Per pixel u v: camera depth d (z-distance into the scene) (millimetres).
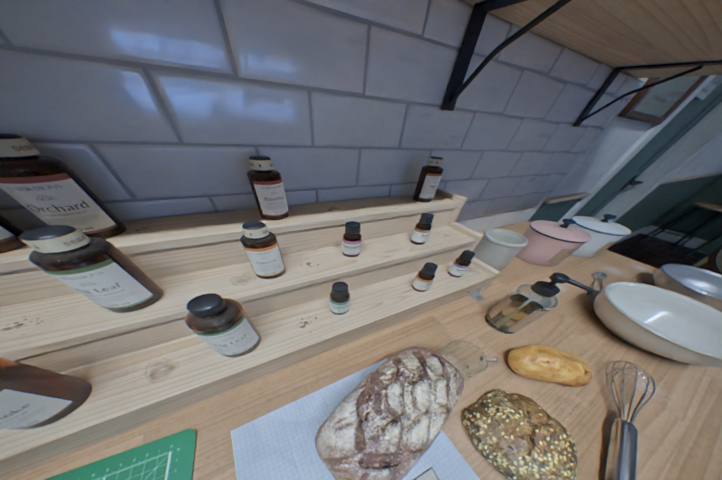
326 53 247
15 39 164
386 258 356
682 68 432
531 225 581
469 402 292
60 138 208
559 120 513
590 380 332
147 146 238
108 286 199
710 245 2407
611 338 405
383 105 316
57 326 209
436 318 411
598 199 1445
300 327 300
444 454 244
